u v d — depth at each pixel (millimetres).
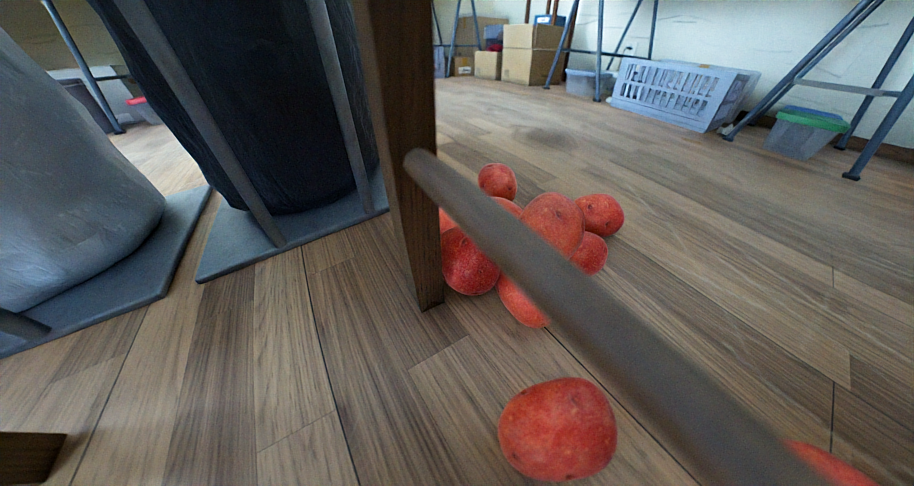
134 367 186
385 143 126
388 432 168
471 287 204
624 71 1031
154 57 152
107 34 1088
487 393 194
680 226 373
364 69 114
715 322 236
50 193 205
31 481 118
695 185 495
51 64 1022
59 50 1016
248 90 224
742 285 275
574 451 121
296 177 305
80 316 210
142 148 733
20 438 121
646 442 160
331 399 184
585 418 130
